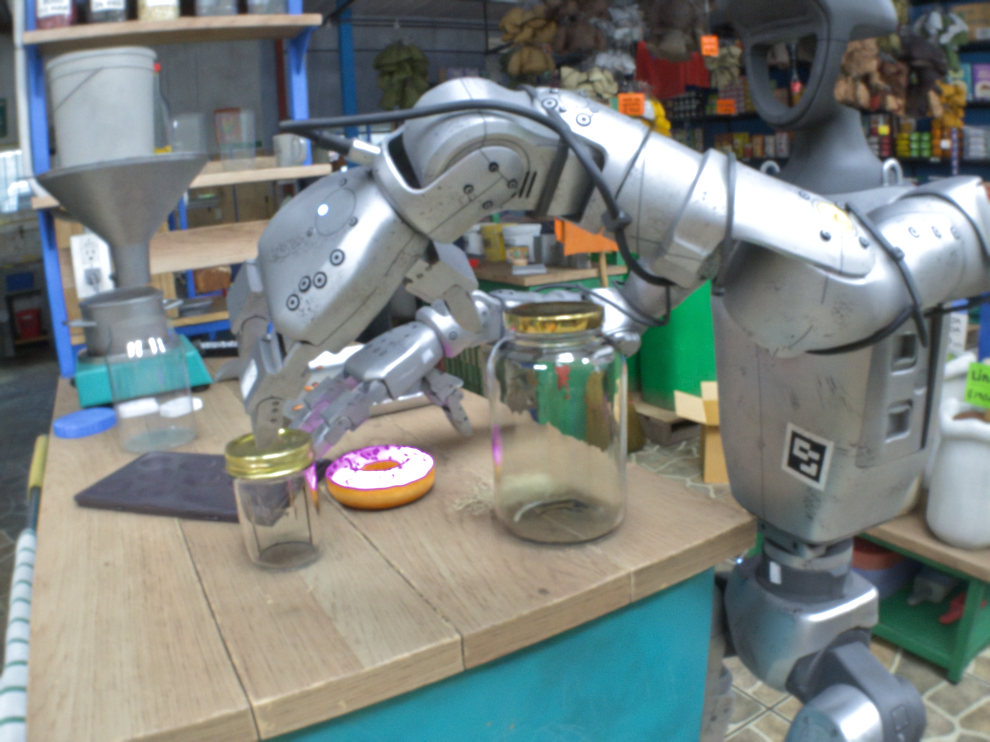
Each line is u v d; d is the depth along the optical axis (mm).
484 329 729
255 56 7592
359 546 611
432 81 8722
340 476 681
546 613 512
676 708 649
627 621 587
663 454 3082
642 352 3323
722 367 644
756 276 347
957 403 1496
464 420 758
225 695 417
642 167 329
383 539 622
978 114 4807
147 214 804
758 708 1517
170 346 1129
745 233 318
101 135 1715
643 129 338
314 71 7973
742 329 371
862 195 497
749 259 351
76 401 1131
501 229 3354
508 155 321
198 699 412
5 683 522
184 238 1409
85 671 433
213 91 7449
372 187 339
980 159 4546
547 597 519
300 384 376
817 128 541
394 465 731
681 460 3003
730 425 648
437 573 561
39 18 1091
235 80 7543
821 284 324
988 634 1527
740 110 6469
